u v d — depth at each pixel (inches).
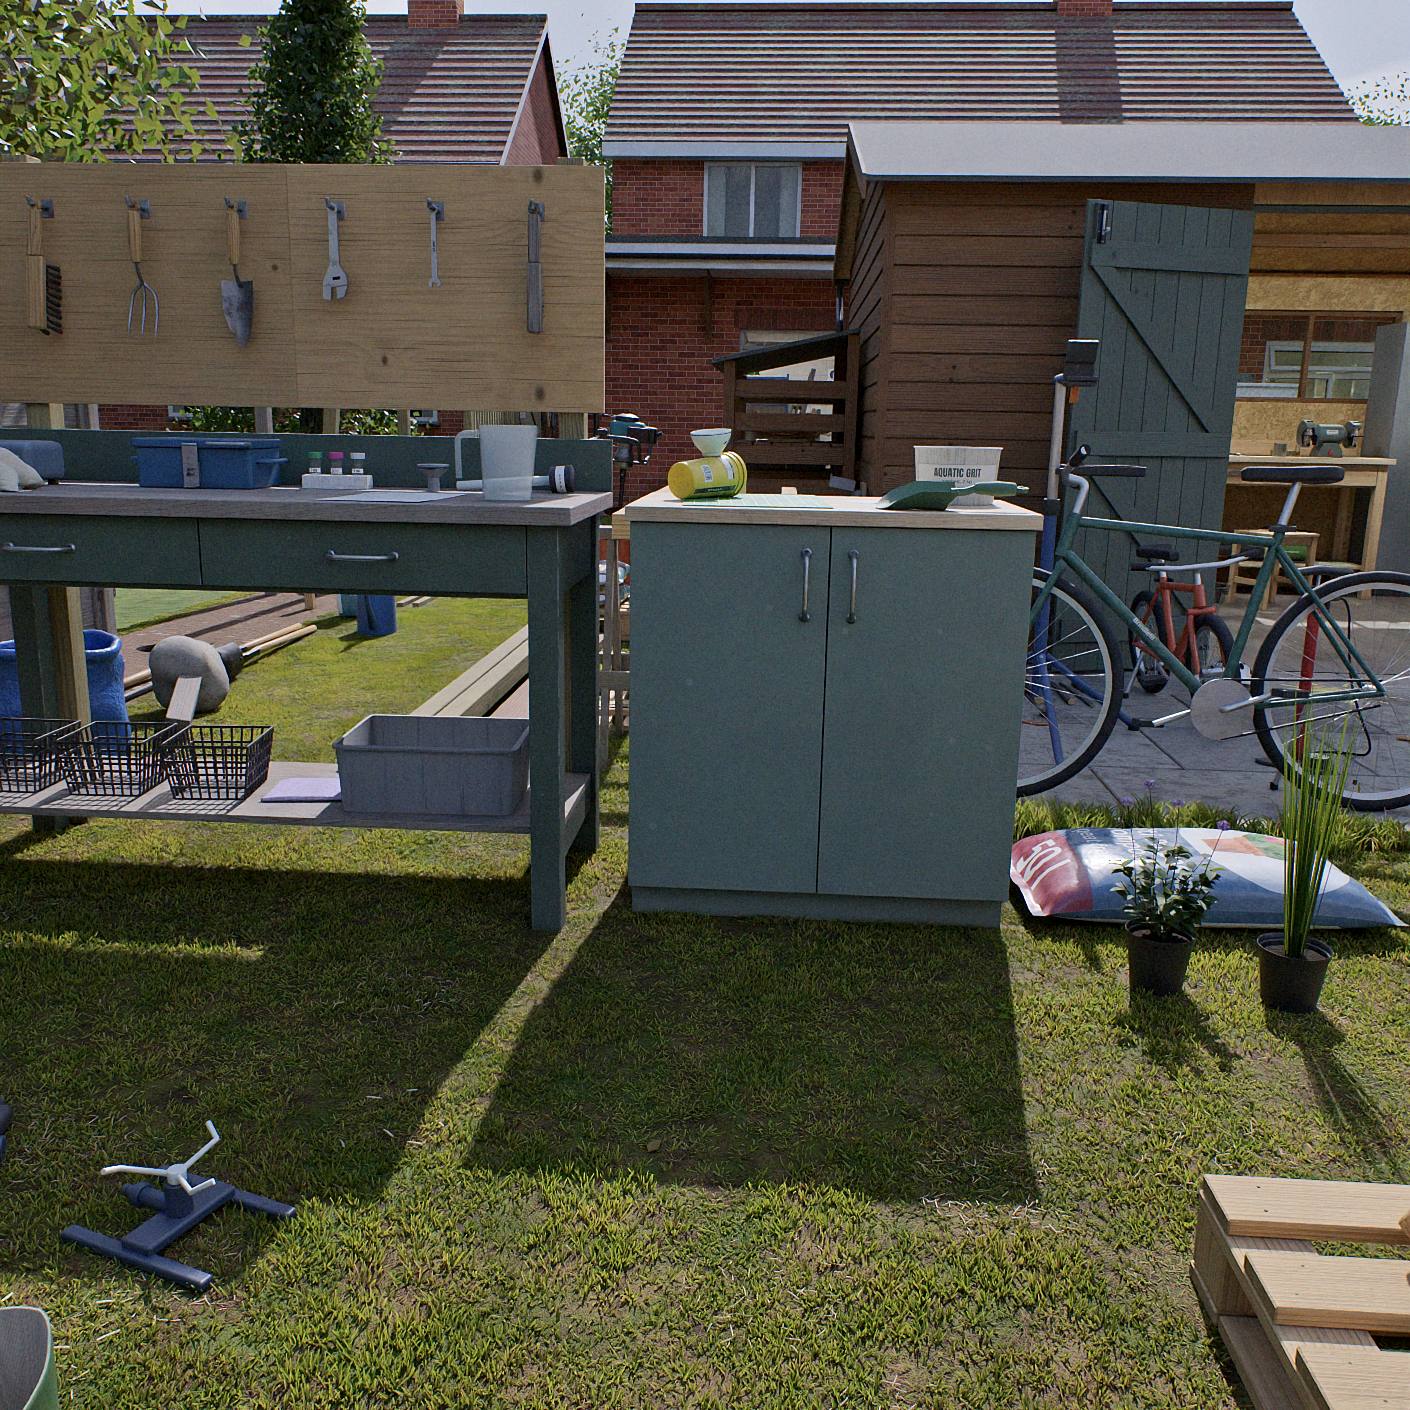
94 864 115.79
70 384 118.92
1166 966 93.40
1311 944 94.12
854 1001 92.45
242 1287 60.89
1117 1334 58.35
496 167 112.13
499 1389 54.79
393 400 117.20
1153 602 195.23
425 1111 76.23
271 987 92.98
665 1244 64.71
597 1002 91.04
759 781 102.87
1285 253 320.55
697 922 106.40
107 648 145.94
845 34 843.15
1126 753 165.15
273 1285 60.88
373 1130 74.57
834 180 757.32
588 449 116.65
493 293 114.50
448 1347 57.26
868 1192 69.42
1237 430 338.96
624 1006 90.23
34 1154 71.54
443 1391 54.31
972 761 101.30
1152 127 262.63
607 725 154.37
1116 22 845.03
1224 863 107.07
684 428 602.24
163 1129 74.28
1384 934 106.65
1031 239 212.03
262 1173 69.38
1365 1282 54.13
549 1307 59.93
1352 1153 73.93
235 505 96.84
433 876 115.38
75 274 116.67
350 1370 55.77
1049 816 132.87
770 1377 55.69
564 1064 82.63
